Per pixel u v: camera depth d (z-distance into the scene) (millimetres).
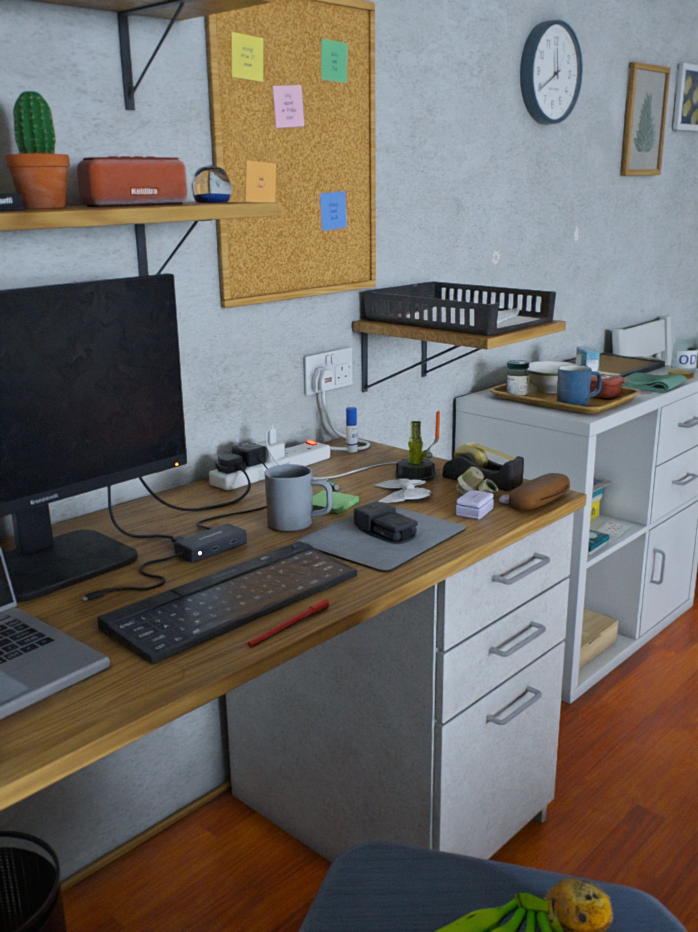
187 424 1741
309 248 1869
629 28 2626
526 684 1683
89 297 1349
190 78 1588
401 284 2117
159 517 1589
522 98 2315
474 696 1550
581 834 1871
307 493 1509
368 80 1894
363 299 2032
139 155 1546
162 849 1845
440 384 2309
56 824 1708
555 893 1014
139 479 1544
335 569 1340
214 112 1624
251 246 1756
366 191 1957
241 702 1890
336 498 1642
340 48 1817
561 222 2572
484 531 1508
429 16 2001
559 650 1755
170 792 1908
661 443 2419
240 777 1964
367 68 1884
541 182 2456
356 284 1985
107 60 1468
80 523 1566
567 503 1632
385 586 1311
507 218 2375
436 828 1565
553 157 2474
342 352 2004
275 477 1553
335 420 2047
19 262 1430
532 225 2467
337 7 1791
